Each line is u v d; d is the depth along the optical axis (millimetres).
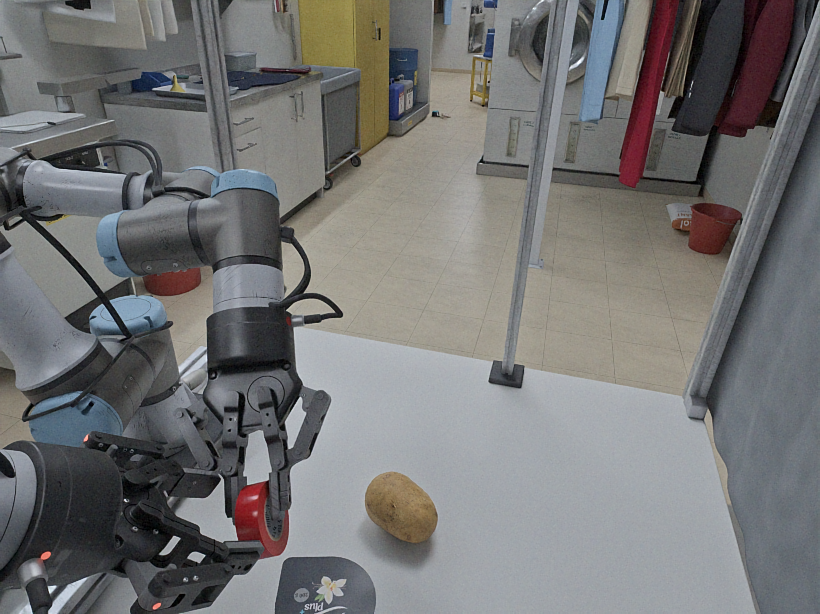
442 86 9044
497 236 3602
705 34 2588
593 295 2937
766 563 653
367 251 3338
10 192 574
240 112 2880
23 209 574
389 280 3017
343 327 2589
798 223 724
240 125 2899
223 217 495
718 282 3115
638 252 3445
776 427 691
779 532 634
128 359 658
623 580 680
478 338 2542
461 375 1031
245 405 467
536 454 861
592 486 808
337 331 2558
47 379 569
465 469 830
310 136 3733
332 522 741
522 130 4541
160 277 2732
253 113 3003
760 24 2263
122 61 2869
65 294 2199
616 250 3462
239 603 641
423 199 4188
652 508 777
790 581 597
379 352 1088
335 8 4498
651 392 1004
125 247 500
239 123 2811
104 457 326
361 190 4329
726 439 854
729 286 852
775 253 792
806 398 635
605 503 782
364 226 3684
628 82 2451
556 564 696
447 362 1066
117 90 2844
